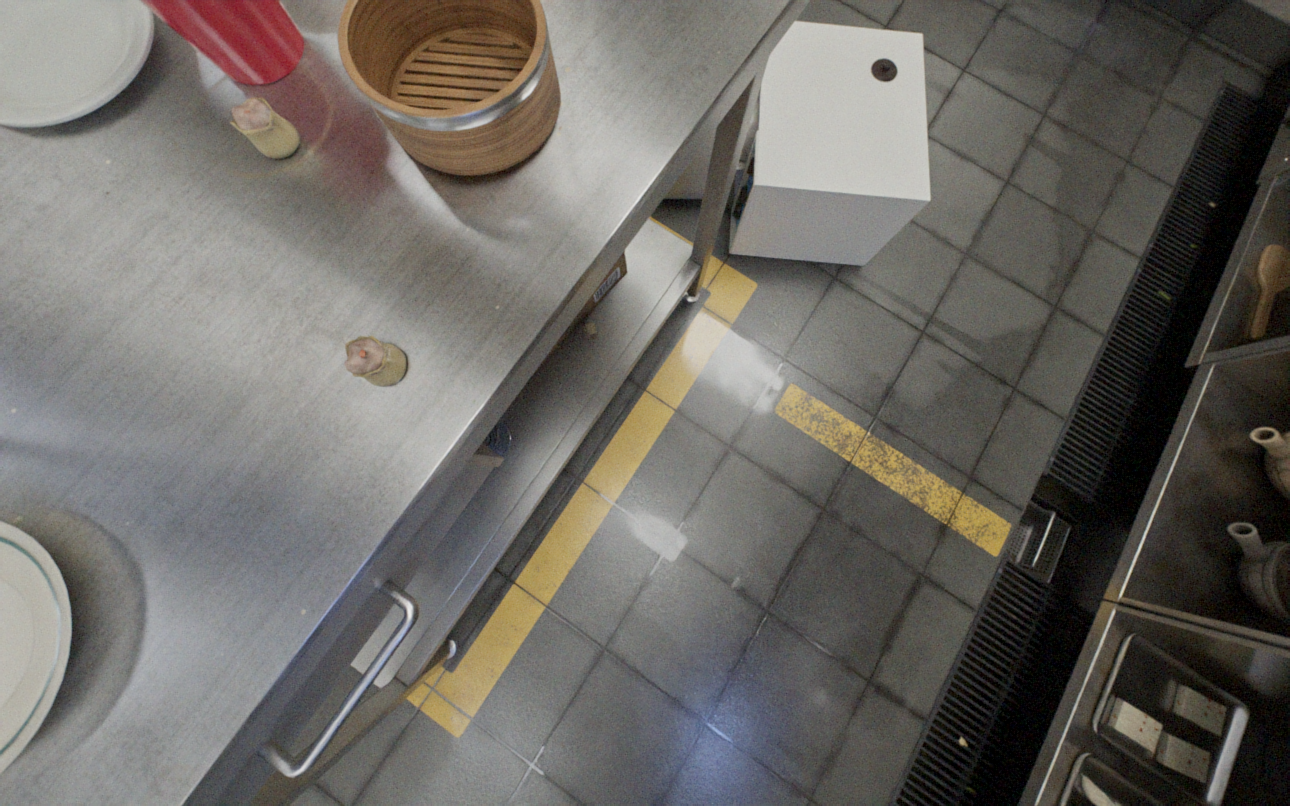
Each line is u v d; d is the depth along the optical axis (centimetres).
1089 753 81.0
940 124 132.4
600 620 102.8
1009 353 119.0
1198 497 92.8
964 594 106.7
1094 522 122.7
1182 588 89.1
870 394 115.5
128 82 33.5
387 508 29.8
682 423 112.4
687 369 115.2
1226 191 132.2
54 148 34.1
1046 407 116.4
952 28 139.4
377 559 30.5
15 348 31.0
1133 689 84.8
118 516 29.1
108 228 33.0
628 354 92.6
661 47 37.8
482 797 95.3
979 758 100.0
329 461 30.3
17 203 33.1
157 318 31.8
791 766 98.4
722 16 38.6
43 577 27.2
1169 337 122.1
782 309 119.3
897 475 111.7
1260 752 83.8
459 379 31.7
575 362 91.9
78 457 29.8
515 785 95.9
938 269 123.1
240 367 31.3
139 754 26.6
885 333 118.9
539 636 101.8
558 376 91.2
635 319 94.1
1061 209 128.1
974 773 99.4
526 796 95.6
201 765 26.6
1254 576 85.7
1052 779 81.7
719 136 62.2
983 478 112.2
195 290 32.3
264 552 29.0
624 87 36.9
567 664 100.8
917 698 101.9
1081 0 143.4
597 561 105.3
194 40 31.8
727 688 101.0
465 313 32.6
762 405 114.0
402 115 28.6
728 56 37.8
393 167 34.7
